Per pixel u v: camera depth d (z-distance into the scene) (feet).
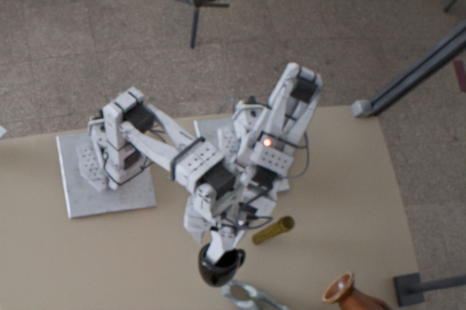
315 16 5.684
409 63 5.582
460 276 2.150
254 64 5.554
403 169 5.332
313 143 2.785
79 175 2.726
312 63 5.563
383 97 2.627
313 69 5.549
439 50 2.074
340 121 2.810
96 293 2.650
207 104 5.464
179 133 1.830
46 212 2.724
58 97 5.486
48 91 5.500
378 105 2.666
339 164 2.763
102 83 5.512
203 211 1.817
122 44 5.599
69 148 2.753
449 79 5.552
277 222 2.327
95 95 5.487
